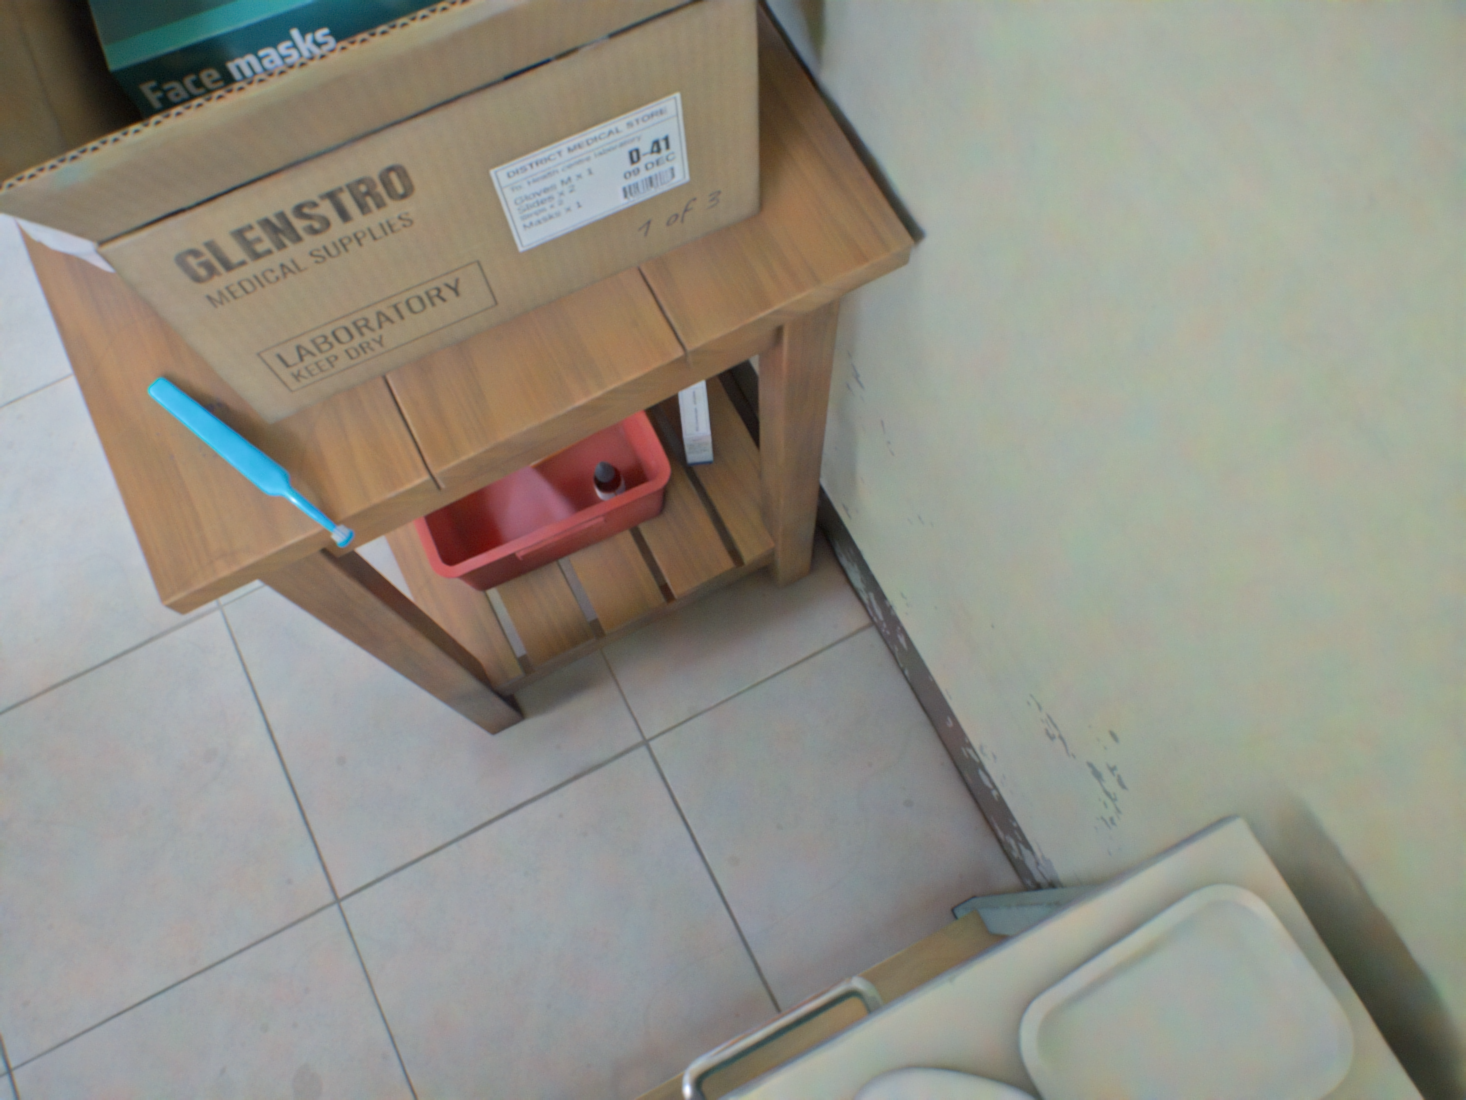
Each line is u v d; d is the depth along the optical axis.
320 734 1.443
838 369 1.080
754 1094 0.576
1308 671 0.563
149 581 1.507
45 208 0.443
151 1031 1.348
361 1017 1.345
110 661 1.481
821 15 0.736
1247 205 0.446
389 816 1.411
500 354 0.720
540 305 0.725
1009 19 0.539
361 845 1.402
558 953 1.360
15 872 1.404
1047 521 0.781
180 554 0.688
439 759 1.430
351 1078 1.327
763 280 0.730
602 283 0.733
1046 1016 0.572
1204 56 0.429
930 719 1.430
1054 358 0.658
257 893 1.389
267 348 0.643
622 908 1.373
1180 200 0.483
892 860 1.380
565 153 0.606
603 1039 1.331
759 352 0.862
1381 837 0.572
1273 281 0.452
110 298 0.739
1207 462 0.559
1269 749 0.638
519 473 1.361
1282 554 0.536
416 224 0.607
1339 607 0.514
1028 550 0.840
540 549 1.227
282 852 1.402
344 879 1.391
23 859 1.409
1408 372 0.408
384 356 0.698
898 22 0.643
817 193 0.747
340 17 0.626
